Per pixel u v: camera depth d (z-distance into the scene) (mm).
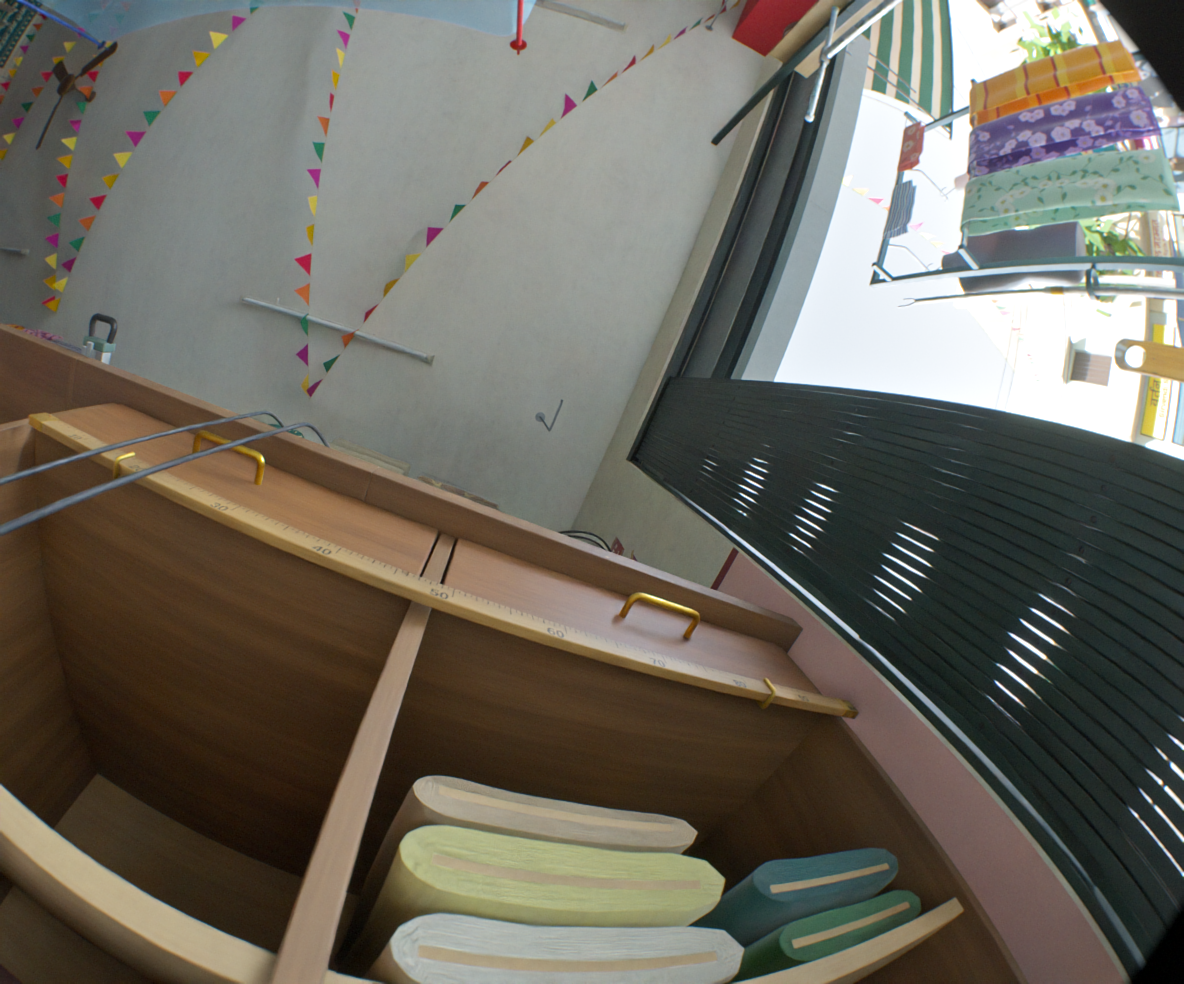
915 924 141
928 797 317
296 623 371
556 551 516
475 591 399
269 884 505
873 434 670
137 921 72
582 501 2508
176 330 2100
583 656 386
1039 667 259
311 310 2127
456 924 150
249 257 1999
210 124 1657
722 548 1027
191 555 348
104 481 322
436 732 414
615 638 415
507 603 401
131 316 2036
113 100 1404
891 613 526
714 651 468
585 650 347
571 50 1641
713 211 1888
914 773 355
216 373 2205
